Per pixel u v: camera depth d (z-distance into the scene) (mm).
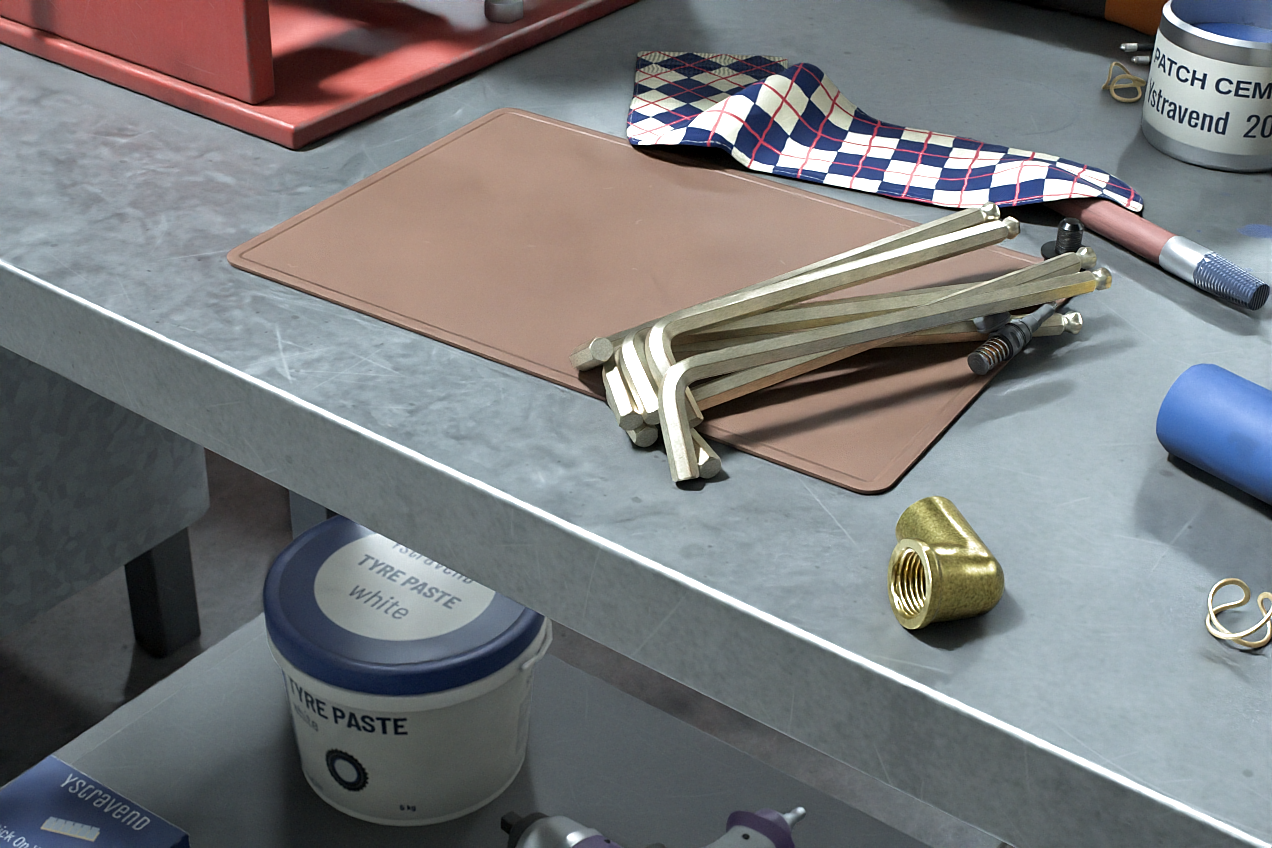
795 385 651
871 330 627
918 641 534
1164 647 535
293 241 734
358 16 927
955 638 536
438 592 1422
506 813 1460
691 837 1444
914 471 610
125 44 860
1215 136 818
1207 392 599
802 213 770
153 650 1878
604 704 1575
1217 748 498
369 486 630
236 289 702
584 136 832
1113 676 523
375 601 1410
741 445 616
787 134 825
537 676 1603
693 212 768
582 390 644
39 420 1581
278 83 848
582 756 1519
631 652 584
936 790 529
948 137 842
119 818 1369
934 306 640
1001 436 630
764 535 576
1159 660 530
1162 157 838
